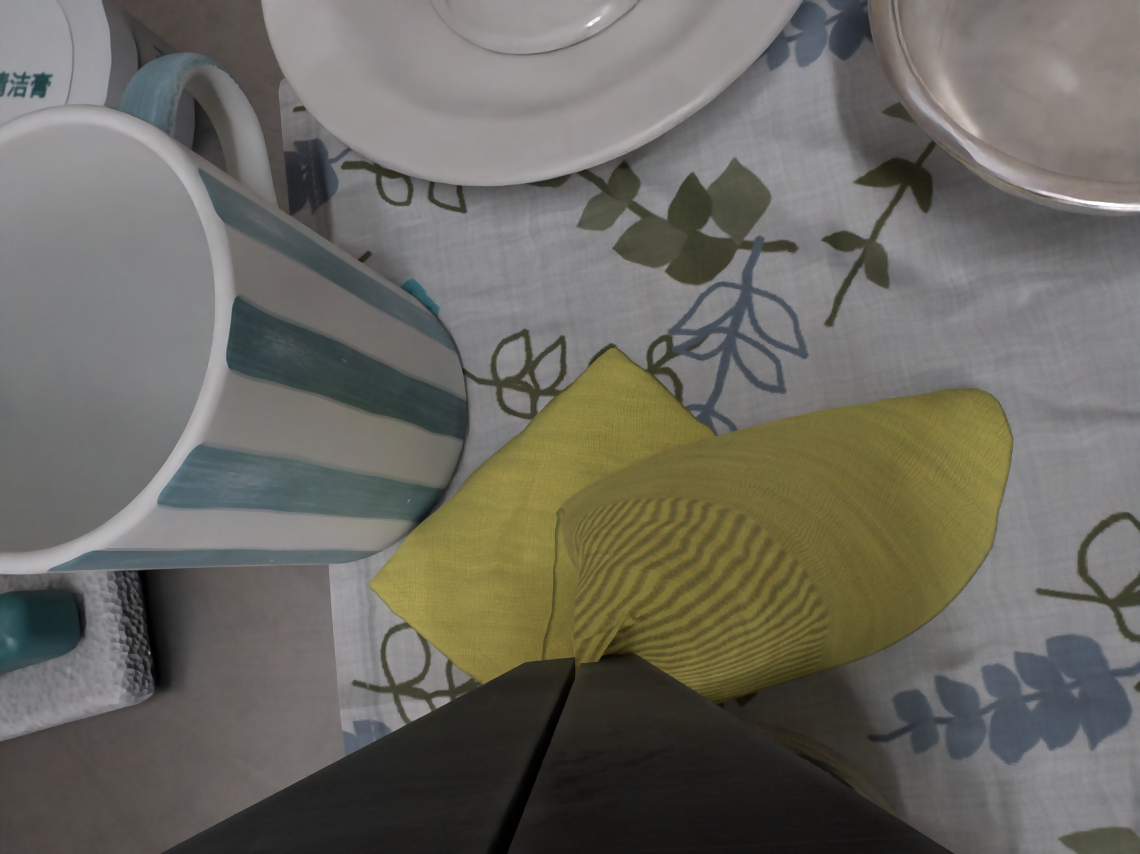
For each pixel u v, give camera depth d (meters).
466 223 0.246
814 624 0.141
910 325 0.208
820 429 0.178
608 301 0.231
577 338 0.232
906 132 0.214
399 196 0.254
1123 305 0.195
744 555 0.133
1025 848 0.186
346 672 0.239
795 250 0.218
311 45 0.242
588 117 0.214
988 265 0.205
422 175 0.222
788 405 0.214
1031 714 0.189
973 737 0.192
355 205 0.258
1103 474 0.192
